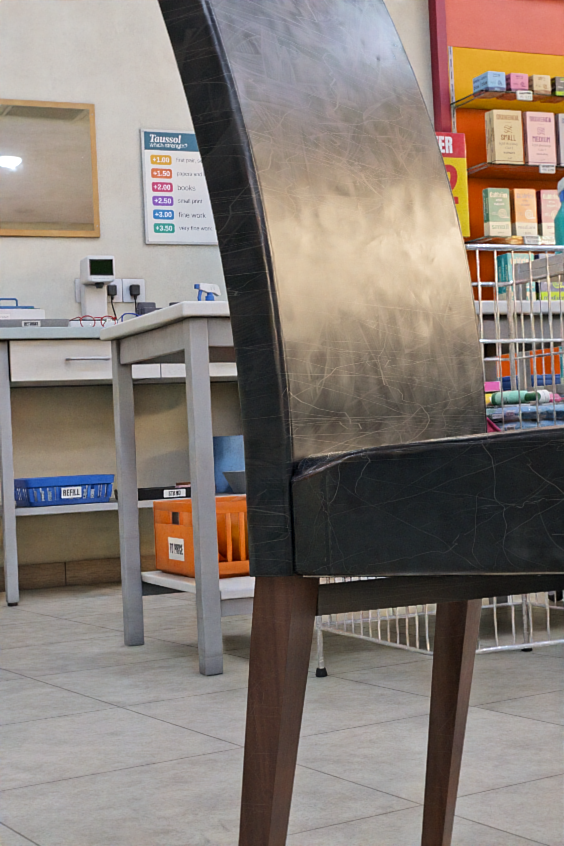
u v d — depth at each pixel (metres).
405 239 1.355
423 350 1.349
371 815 1.707
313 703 2.457
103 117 4.975
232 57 1.149
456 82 5.547
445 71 5.484
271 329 1.114
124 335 3.195
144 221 5.023
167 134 5.059
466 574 1.031
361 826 1.661
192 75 1.149
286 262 1.141
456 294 1.439
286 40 1.253
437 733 1.462
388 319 1.290
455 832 1.617
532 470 0.983
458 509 1.017
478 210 5.567
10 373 4.295
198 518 2.808
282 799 1.145
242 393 1.129
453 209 1.481
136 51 5.033
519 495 0.989
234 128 1.129
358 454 1.067
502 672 2.683
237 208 1.128
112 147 4.984
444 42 5.487
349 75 1.351
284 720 1.130
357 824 1.670
